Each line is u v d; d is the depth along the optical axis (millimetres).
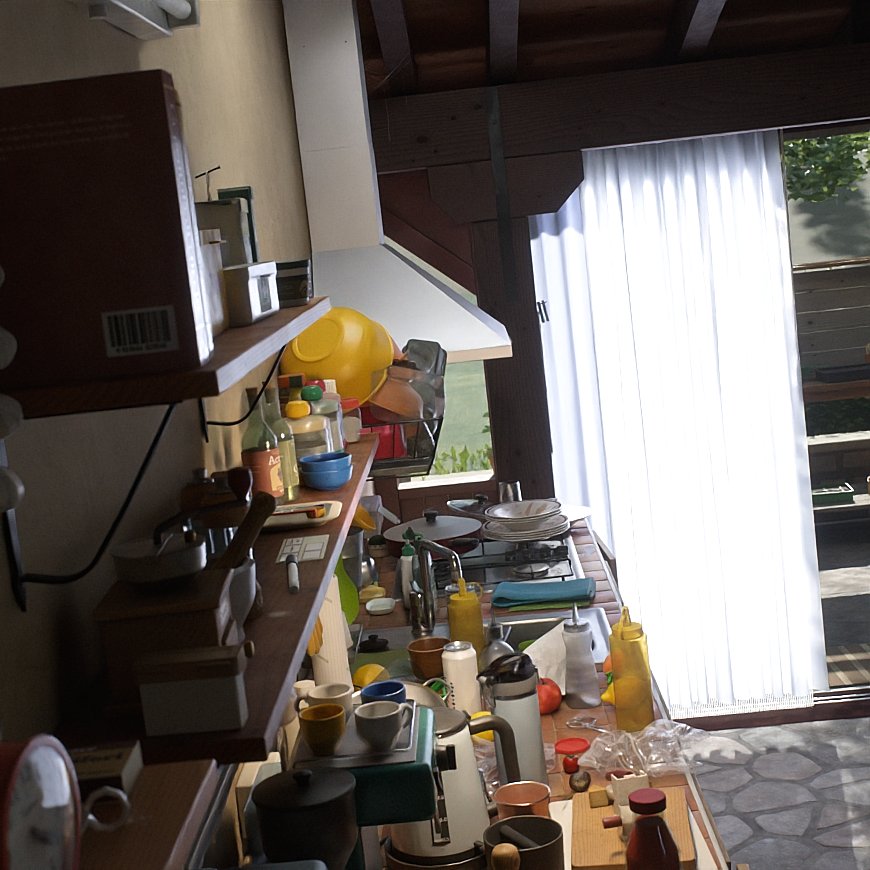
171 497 1855
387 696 1905
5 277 1185
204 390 1162
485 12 4191
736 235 4761
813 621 4951
